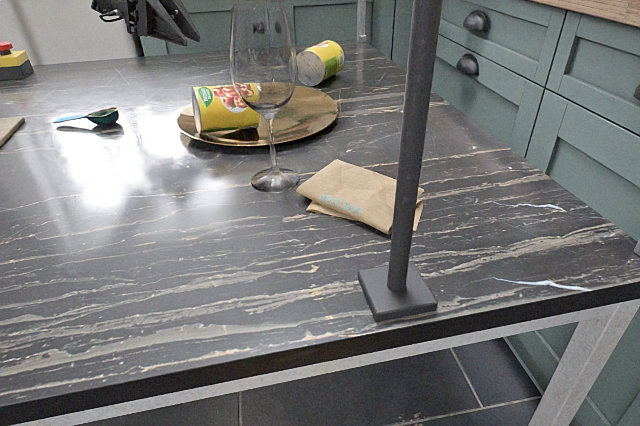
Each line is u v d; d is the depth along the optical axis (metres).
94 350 0.366
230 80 0.991
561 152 0.818
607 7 0.642
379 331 0.374
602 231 0.482
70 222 0.527
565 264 0.439
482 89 1.063
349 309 0.396
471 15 1.027
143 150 0.692
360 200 0.507
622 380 0.741
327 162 0.640
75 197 0.576
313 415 1.042
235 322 0.387
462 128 0.729
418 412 1.041
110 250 0.479
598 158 0.722
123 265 0.457
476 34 1.059
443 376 1.120
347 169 0.564
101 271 0.450
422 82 0.283
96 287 0.430
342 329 0.377
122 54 1.265
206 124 0.684
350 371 1.141
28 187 0.602
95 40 1.231
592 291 0.409
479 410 1.041
